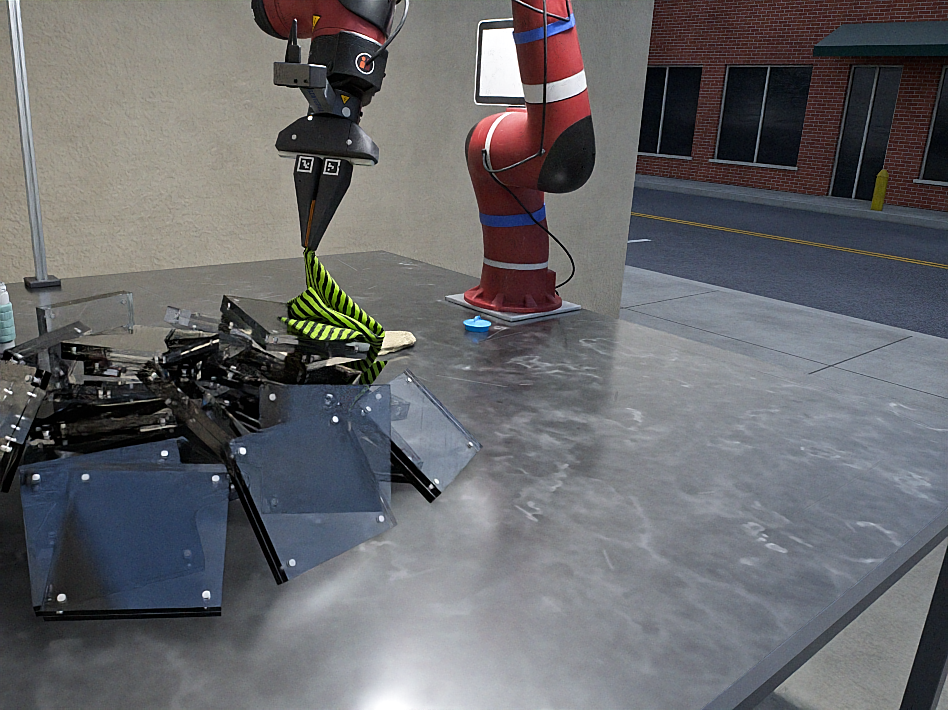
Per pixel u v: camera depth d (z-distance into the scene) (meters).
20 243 2.403
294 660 0.549
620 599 0.642
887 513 0.812
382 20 0.876
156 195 2.640
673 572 0.685
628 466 0.892
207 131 2.696
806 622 0.623
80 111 2.415
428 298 1.642
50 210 2.435
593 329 1.471
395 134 3.208
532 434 0.968
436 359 1.240
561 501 0.802
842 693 1.767
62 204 2.453
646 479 0.862
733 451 0.950
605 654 0.574
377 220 3.265
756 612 0.633
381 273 1.866
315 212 0.871
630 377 1.206
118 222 2.582
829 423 1.059
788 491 0.851
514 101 1.490
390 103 3.152
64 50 2.339
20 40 1.435
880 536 0.764
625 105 4.100
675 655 0.576
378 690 0.525
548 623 0.606
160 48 2.520
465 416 1.014
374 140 3.150
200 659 0.544
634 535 0.743
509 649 0.574
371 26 0.869
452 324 1.451
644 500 0.814
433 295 1.672
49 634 0.558
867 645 1.941
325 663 0.548
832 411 1.106
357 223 3.204
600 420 1.025
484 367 1.214
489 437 0.952
